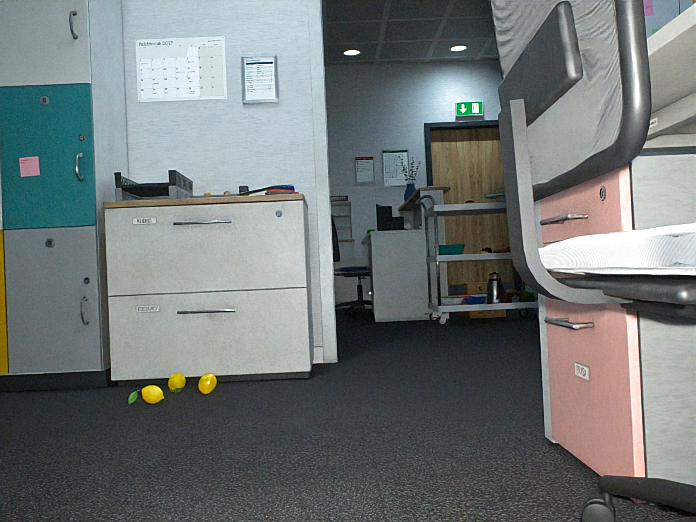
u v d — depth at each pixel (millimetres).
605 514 1009
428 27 6600
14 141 2601
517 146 744
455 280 7766
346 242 7322
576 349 1307
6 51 2606
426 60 7646
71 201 2600
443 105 7716
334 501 1216
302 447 1600
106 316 2675
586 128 675
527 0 788
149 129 3066
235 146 3071
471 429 1701
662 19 3095
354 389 2345
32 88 2605
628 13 551
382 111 7704
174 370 2595
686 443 1071
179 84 3069
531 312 5551
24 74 2605
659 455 1070
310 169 3074
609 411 1159
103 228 2685
